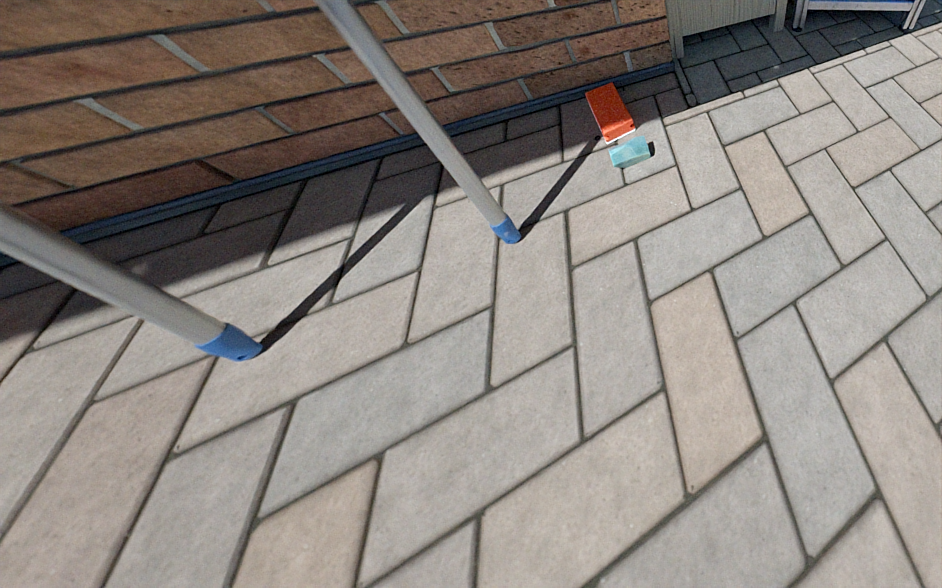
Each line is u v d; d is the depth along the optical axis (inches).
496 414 18.89
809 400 20.34
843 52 45.08
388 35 24.32
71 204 21.67
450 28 26.27
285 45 21.98
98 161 21.04
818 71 42.11
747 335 22.38
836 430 19.52
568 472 17.62
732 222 27.65
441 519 16.27
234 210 25.32
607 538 16.27
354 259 23.68
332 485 16.77
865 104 38.48
